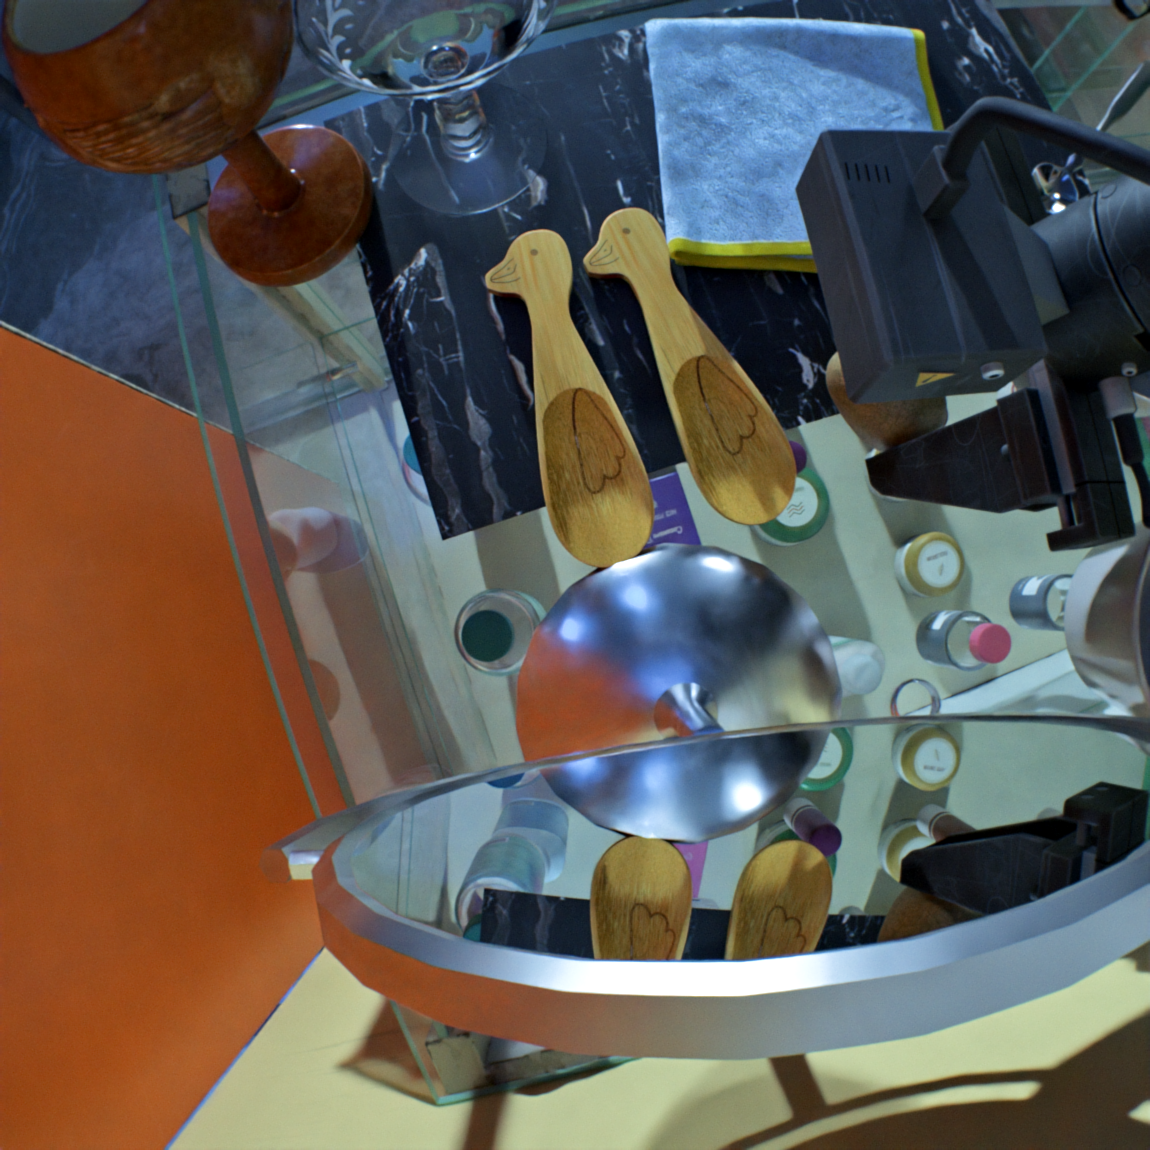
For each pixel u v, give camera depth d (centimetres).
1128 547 30.1
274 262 34.7
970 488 29.1
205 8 18.5
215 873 53.3
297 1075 42.3
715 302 36.1
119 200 132.1
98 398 56.4
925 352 19.8
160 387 131.5
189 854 50.9
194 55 19.2
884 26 35.4
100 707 46.3
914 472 31.3
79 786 41.5
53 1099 28.9
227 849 56.3
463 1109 35.0
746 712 34.1
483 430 36.0
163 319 131.7
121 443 58.6
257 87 22.0
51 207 132.1
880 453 32.7
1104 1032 24.5
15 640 39.6
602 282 36.1
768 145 35.5
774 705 34.3
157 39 18.1
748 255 35.5
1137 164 13.7
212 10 18.7
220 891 53.0
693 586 34.7
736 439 35.8
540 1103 34.0
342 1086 39.9
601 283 36.1
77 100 18.7
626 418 36.0
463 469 36.0
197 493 71.2
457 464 36.0
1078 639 33.8
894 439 32.5
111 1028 35.6
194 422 74.6
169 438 68.0
